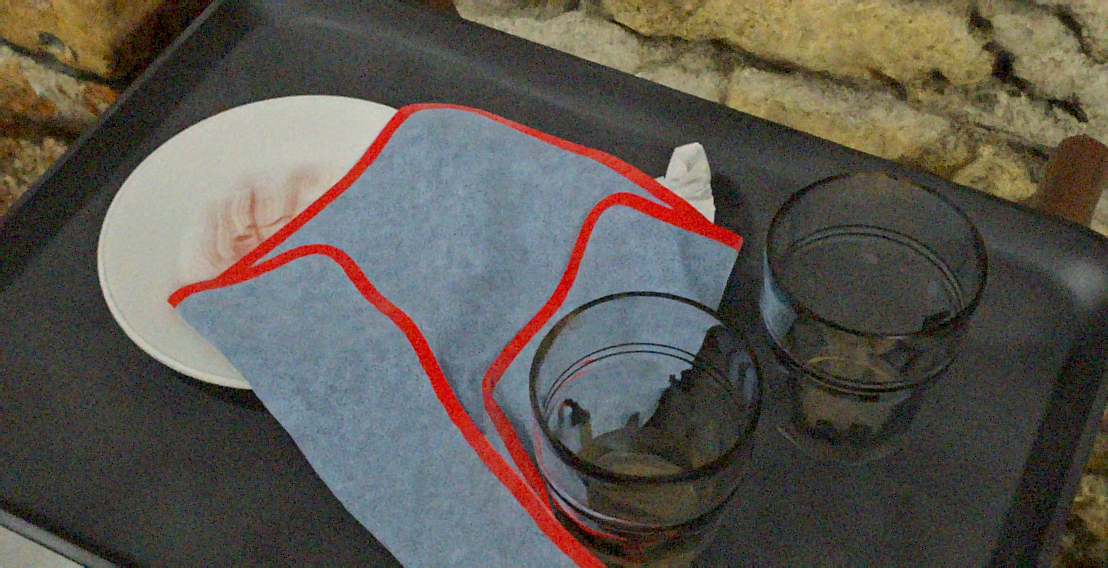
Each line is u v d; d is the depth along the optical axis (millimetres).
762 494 610
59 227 701
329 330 642
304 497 611
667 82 938
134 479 617
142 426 634
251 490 614
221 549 597
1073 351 653
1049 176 731
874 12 836
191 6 1060
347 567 591
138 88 733
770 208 707
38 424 635
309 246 679
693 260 644
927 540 596
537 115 747
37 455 625
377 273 671
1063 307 668
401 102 754
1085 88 799
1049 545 572
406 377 627
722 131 722
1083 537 1094
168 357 632
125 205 688
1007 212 680
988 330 661
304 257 675
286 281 666
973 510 605
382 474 610
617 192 665
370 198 700
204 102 755
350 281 665
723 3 880
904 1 824
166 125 744
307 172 714
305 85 762
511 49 754
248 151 718
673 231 643
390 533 589
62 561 1483
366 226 689
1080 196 717
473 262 660
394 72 767
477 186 688
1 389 646
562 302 665
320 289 663
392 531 590
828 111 901
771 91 913
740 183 717
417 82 763
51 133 1141
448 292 649
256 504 609
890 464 618
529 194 693
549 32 959
